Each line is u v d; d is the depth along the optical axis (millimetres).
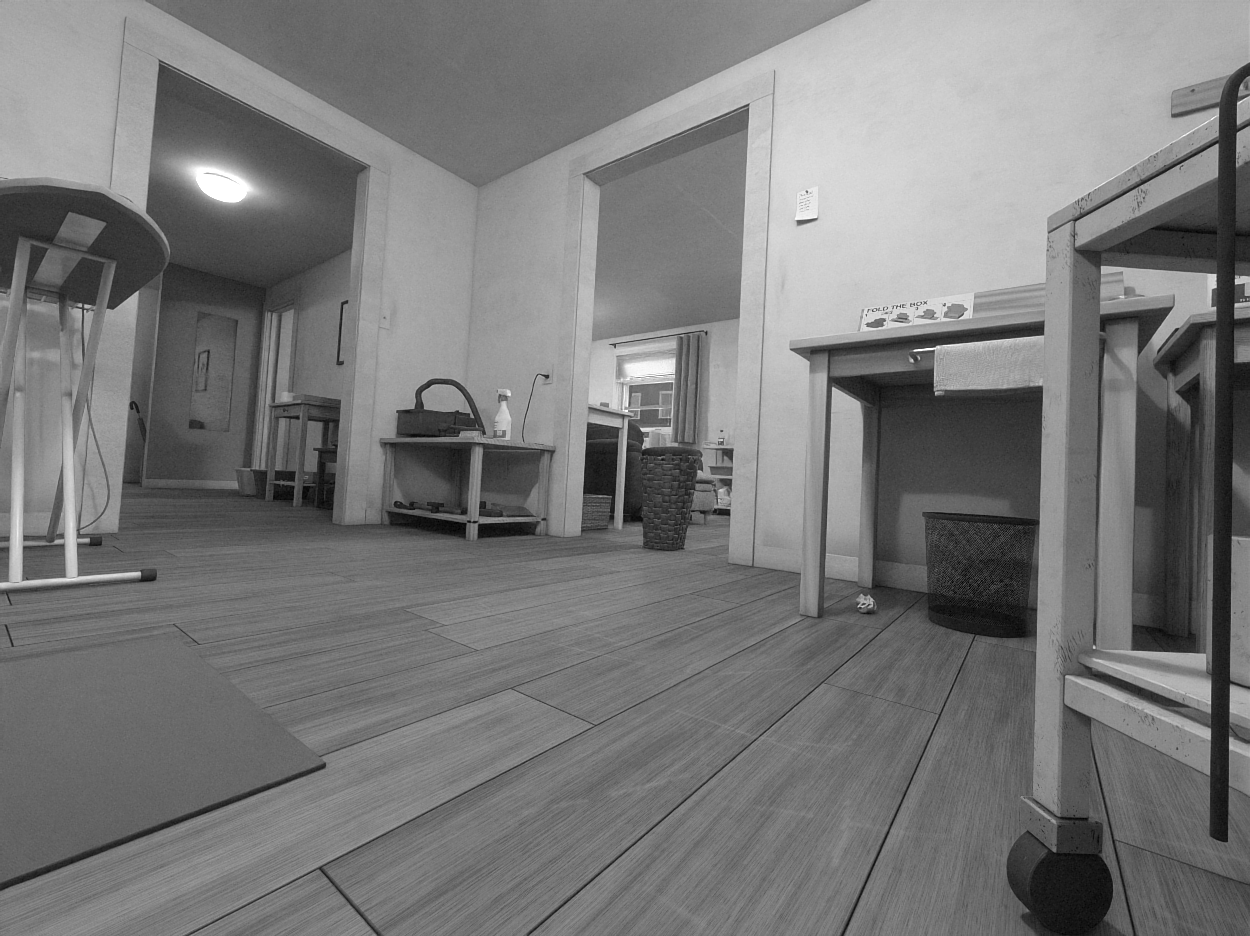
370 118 2925
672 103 2625
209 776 549
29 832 456
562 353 2966
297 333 5323
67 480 1410
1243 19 1450
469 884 432
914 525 1863
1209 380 1136
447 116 2875
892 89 1996
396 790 552
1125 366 1045
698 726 733
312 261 5053
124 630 1003
